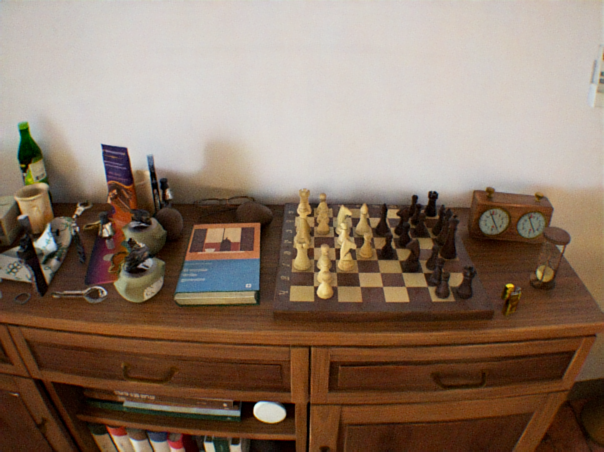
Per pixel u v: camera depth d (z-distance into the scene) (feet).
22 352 2.482
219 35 2.881
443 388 2.352
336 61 2.955
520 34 2.791
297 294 2.441
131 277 2.353
